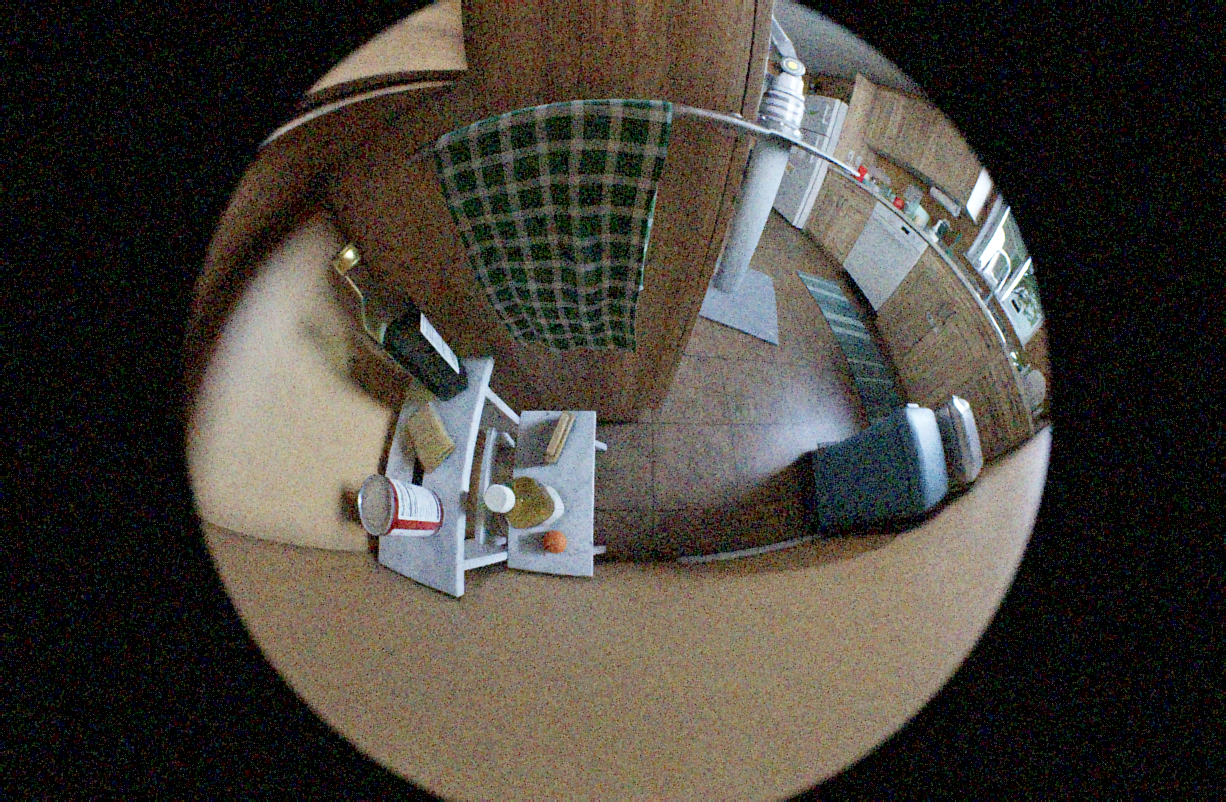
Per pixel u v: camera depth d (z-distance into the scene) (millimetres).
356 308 252
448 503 286
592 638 198
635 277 275
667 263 315
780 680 76
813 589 234
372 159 101
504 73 73
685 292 362
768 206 706
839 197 1095
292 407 139
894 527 338
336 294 200
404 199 178
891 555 202
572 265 255
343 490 227
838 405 903
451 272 312
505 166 142
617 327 371
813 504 660
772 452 818
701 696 86
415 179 159
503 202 178
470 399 360
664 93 109
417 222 217
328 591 79
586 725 61
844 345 1076
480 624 181
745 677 97
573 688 103
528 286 286
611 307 333
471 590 276
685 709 74
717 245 279
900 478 318
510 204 181
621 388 659
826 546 461
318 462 183
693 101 112
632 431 862
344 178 97
